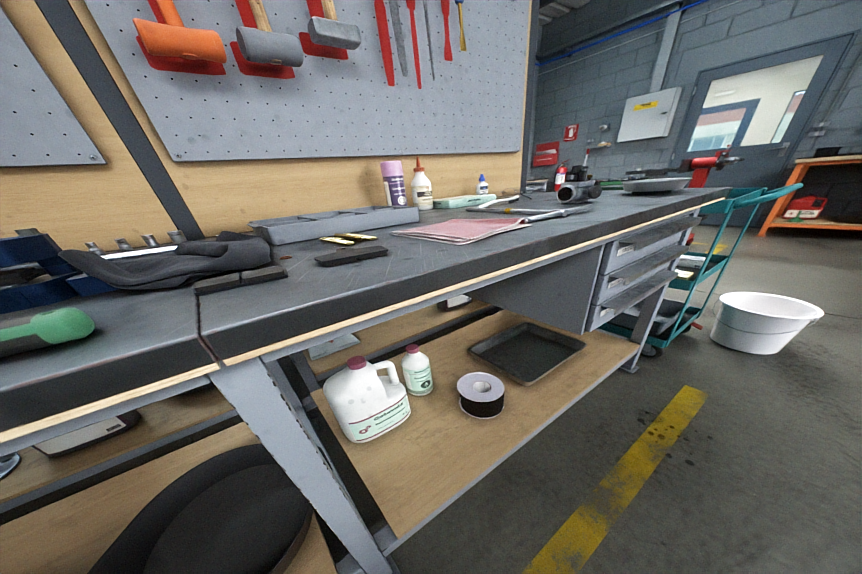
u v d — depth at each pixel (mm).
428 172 933
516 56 922
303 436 319
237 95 587
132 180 566
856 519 650
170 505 624
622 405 1013
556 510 717
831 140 2660
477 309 1503
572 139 4318
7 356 177
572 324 745
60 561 568
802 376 1071
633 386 1095
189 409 955
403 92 769
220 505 643
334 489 388
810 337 1288
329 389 702
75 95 488
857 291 1654
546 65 4163
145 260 385
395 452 737
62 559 571
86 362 162
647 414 968
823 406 940
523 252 349
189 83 543
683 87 3228
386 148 804
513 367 1019
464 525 703
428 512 597
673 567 599
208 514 627
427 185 824
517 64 936
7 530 633
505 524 698
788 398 982
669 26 3080
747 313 1153
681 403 999
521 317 1371
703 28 2944
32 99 455
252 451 715
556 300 751
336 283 261
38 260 282
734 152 3146
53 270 290
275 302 227
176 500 634
